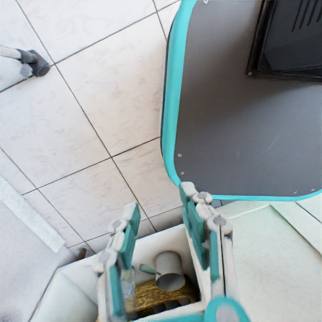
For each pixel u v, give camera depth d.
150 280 0.714
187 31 0.249
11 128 0.542
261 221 0.492
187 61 0.264
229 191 0.373
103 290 0.087
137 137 0.579
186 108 0.294
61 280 0.656
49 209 0.681
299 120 0.315
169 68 0.292
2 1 0.416
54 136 0.561
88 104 0.526
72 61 0.477
